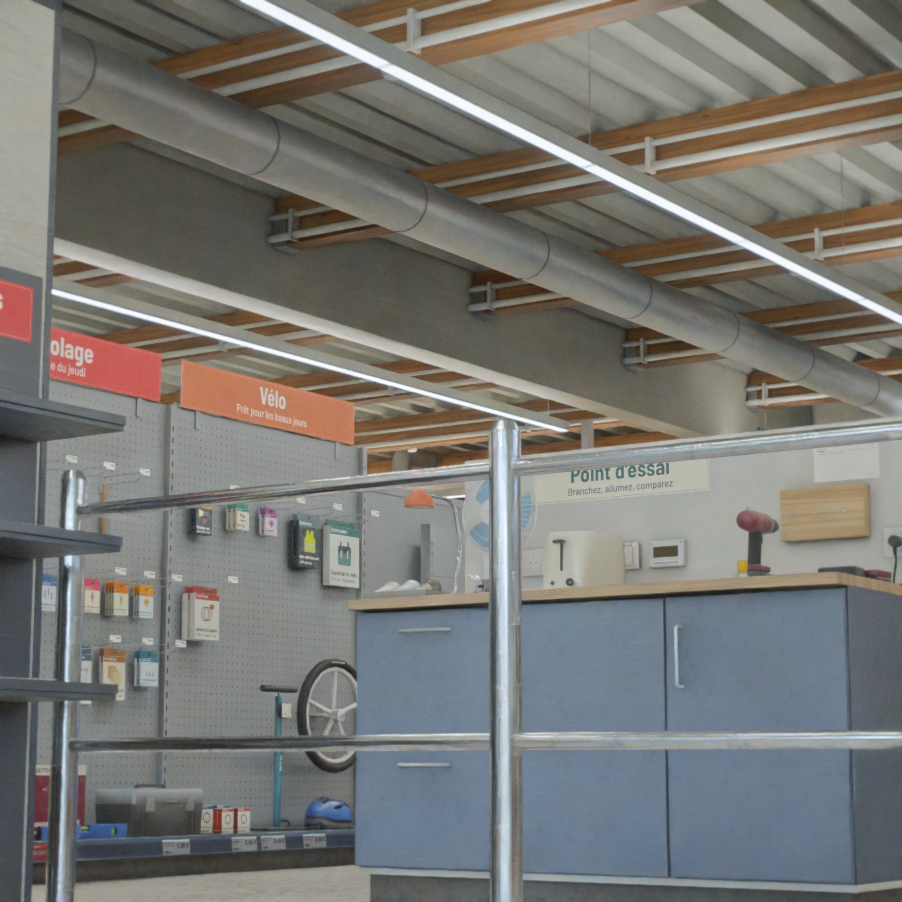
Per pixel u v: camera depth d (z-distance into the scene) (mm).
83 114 9862
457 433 18796
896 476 5647
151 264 10980
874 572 5371
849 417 18037
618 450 3537
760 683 5168
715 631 5261
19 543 3902
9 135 4278
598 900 5412
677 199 9242
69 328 15652
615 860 5340
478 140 10904
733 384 16946
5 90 4280
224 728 8380
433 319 13242
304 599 8903
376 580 9572
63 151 10071
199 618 8178
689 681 5285
